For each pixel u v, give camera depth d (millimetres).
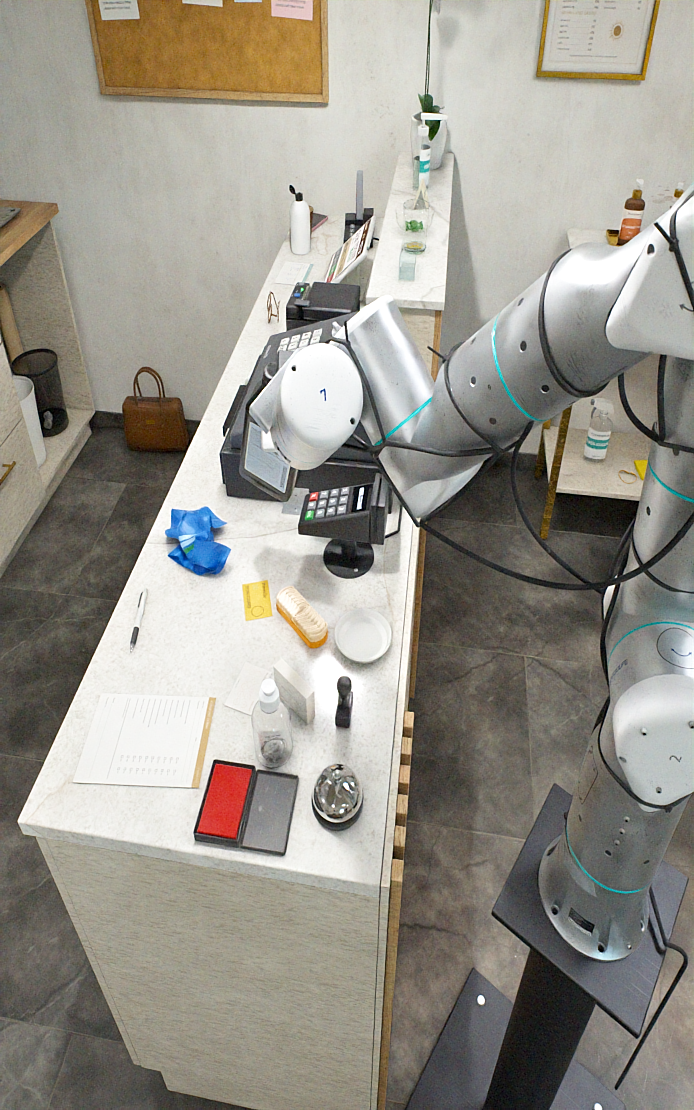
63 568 2786
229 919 1123
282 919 1094
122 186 2798
